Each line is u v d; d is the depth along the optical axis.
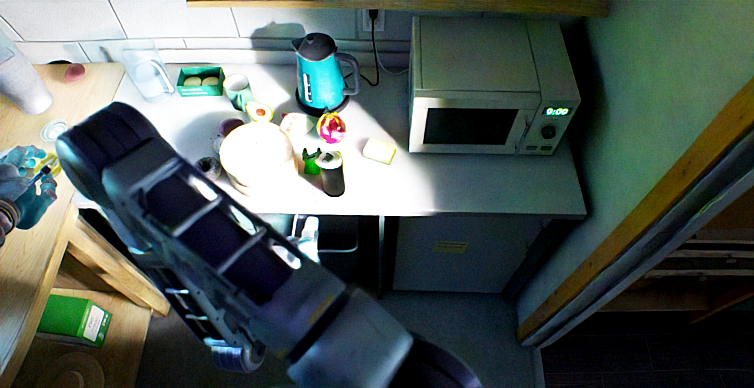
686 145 0.905
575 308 1.531
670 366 1.936
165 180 0.529
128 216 0.521
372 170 1.380
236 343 0.781
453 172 1.377
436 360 0.489
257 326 0.489
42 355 1.800
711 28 0.822
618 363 1.949
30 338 1.137
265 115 1.441
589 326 2.036
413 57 1.277
